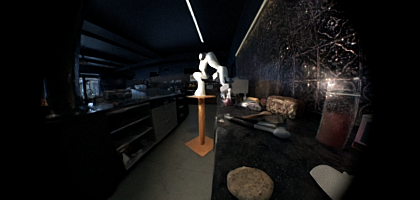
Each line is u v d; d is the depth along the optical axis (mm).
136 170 773
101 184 354
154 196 531
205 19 1850
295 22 381
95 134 423
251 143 227
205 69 1197
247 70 1657
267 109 572
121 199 403
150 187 613
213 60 876
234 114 520
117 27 1477
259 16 850
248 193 85
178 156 1152
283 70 633
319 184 61
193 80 5641
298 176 95
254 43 1183
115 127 685
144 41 2576
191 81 5661
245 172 124
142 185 610
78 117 306
